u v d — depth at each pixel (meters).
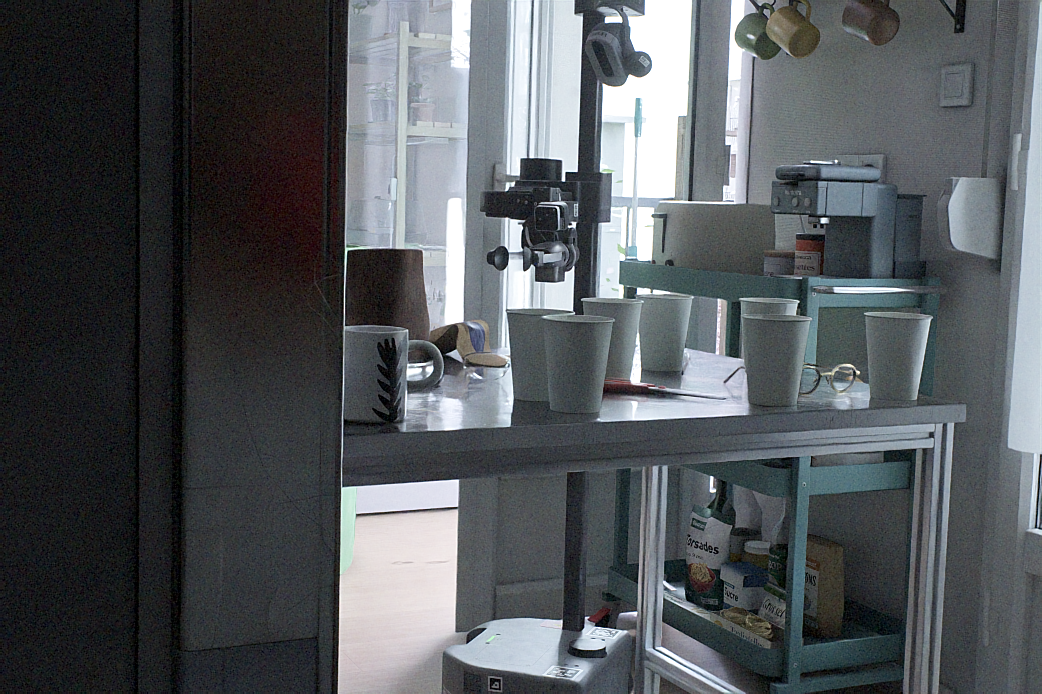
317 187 0.474
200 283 0.461
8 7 0.428
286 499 0.481
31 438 0.444
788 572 2.709
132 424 0.457
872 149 3.044
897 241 2.977
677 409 1.781
